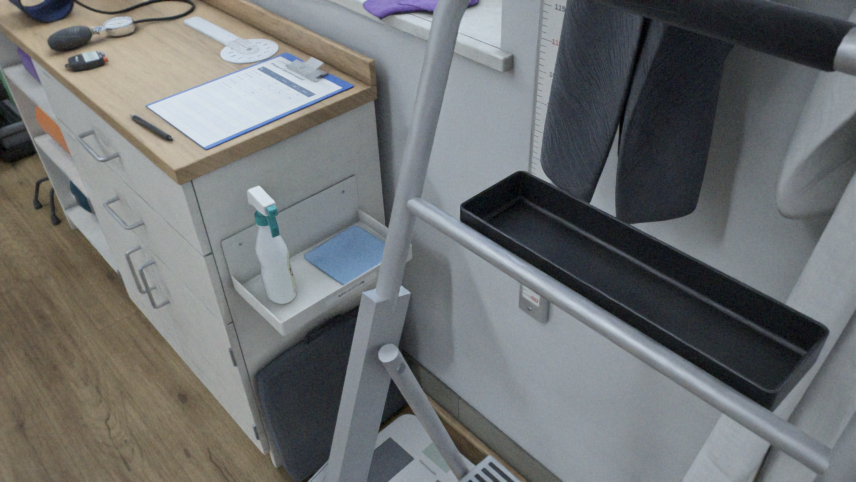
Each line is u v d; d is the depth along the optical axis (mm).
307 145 1317
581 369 1321
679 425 1184
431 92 615
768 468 889
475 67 1165
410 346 1839
